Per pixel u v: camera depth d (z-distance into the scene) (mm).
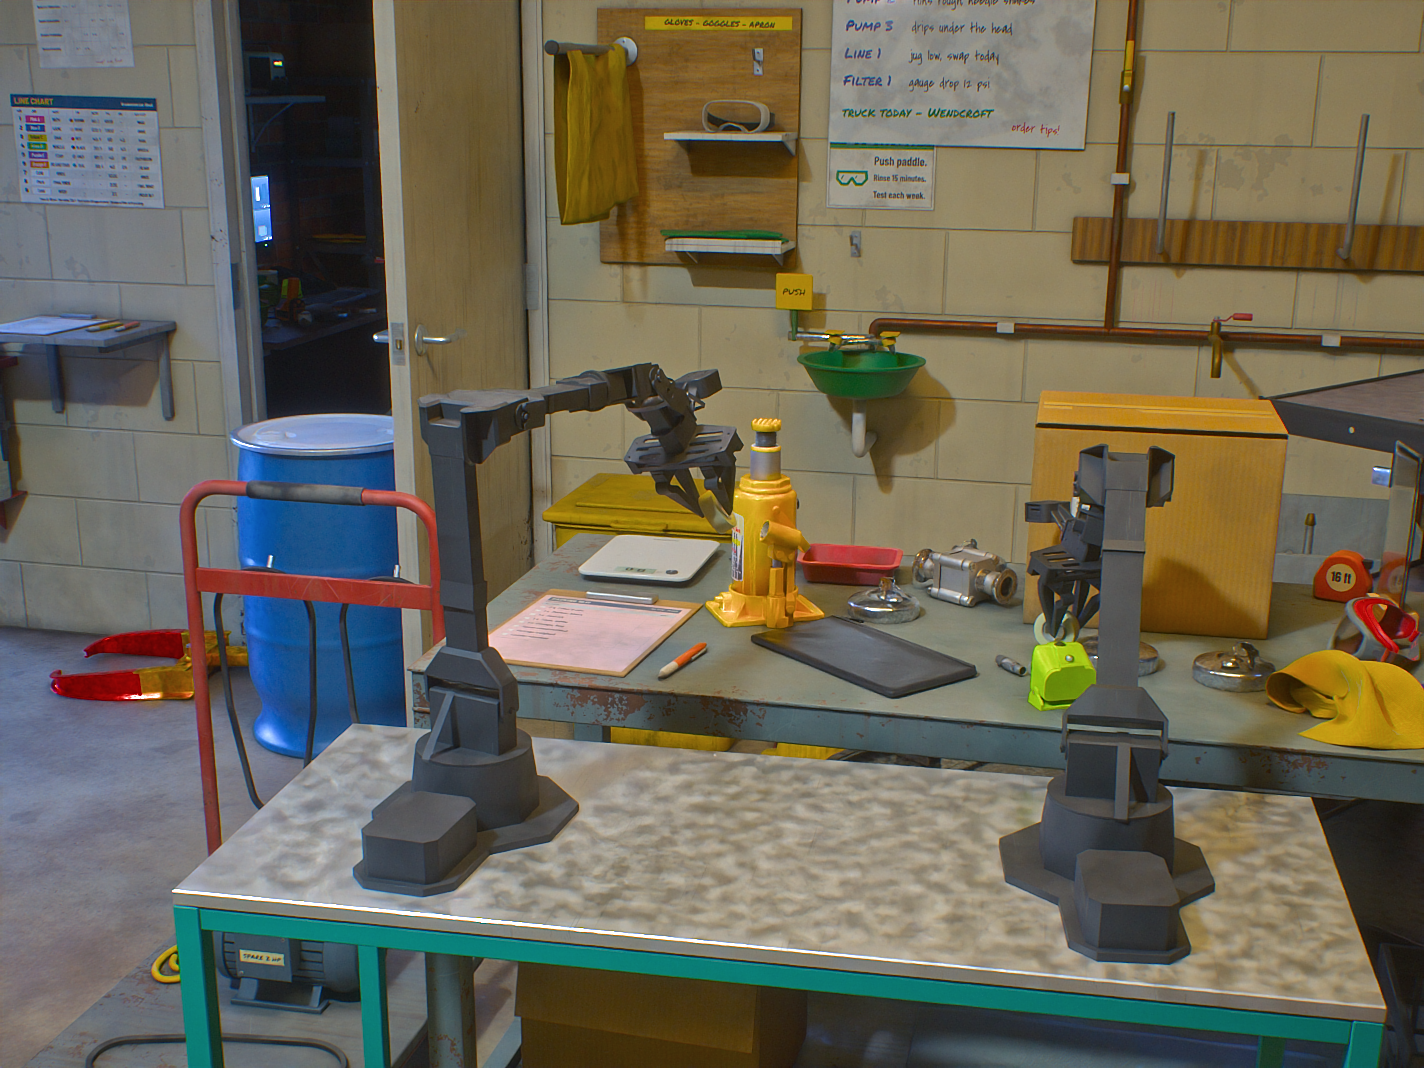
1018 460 4268
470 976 2322
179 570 4917
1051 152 4041
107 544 4948
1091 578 2196
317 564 3992
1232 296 4040
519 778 1810
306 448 3961
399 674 4146
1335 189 3921
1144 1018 1538
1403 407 2875
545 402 1824
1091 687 1717
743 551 2342
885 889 1700
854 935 1608
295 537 3978
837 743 2061
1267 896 1693
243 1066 2619
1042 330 4119
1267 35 3862
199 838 3715
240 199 4600
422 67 3638
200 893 1680
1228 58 3894
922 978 1568
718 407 4408
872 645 2232
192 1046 1735
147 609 4980
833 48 4075
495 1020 3012
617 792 1924
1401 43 3804
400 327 3658
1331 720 1990
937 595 2461
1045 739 1999
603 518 4037
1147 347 4118
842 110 4111
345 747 2045
